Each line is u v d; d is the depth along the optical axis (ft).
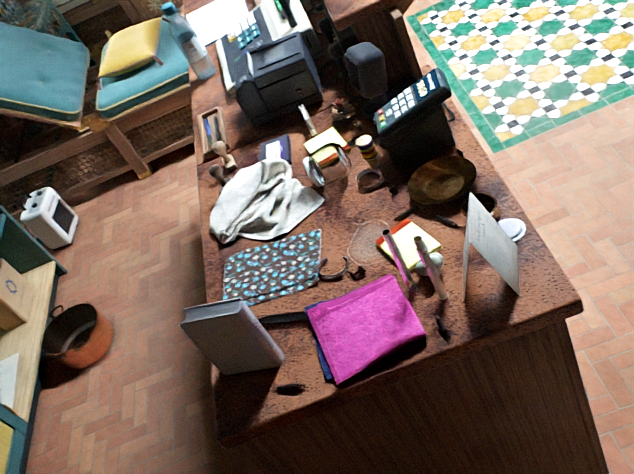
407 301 3.758
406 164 4.631
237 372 3.919
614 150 8.201
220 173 5.057
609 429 6.037
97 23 17.556
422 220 4.215
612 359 6.451
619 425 6.030
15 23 13.702
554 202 7.985
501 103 9.550
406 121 4.454
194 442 7.563
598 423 6.103
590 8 10.262
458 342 3.526
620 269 7.067
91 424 8.316
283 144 5.239
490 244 3.520
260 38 6.200
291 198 4.750
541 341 3.667
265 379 3.827
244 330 3.618
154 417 8.018
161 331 8.968
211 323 3.595
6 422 7.909
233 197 4.911
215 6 7.595
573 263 7.323
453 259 3.912
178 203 10.834
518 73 9.862
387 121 4.506
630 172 7.880
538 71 9.723
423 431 4.027
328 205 4.642
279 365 3.845
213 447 7.423
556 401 4.060
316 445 3.926
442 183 4.344
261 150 5.294
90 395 8.656
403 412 3.870
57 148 11.119
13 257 10.259
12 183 11.432
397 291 3.825
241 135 5.656
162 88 10.761
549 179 8.264
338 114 5.150
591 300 6.949
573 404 4.110
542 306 3.490
